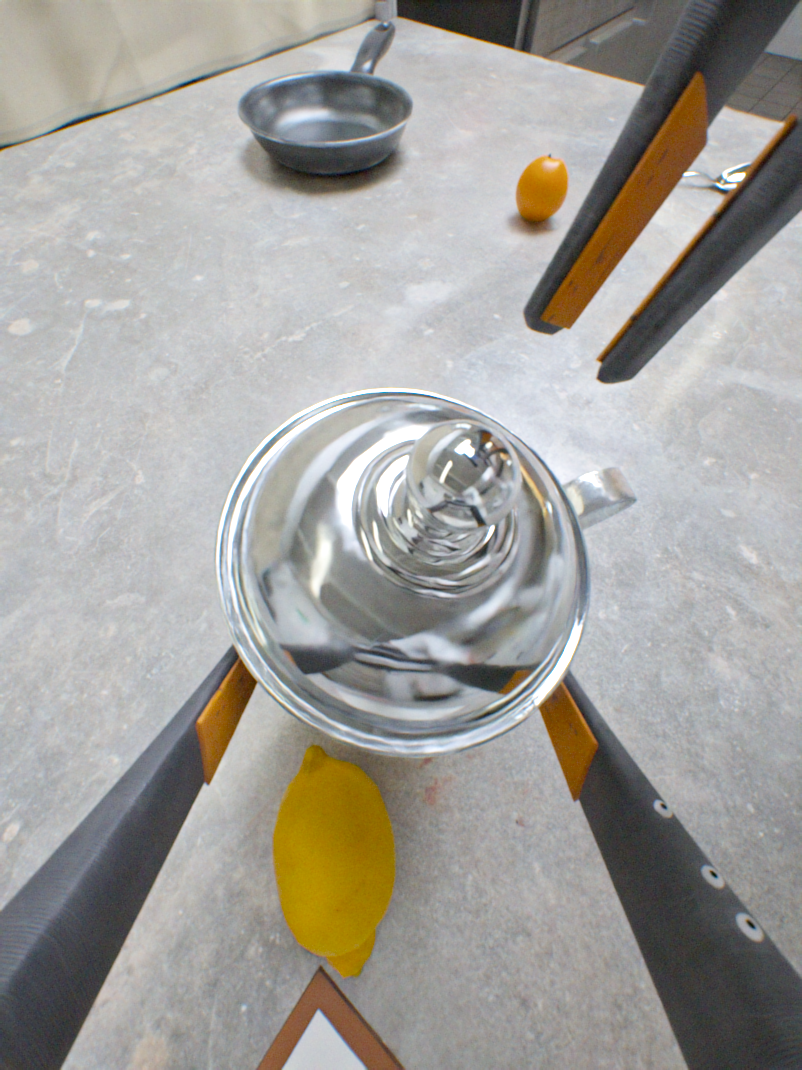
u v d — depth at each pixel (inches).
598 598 8.95
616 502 4.18
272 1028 5.90
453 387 11.87
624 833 2.53
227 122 19.79
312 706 2.86
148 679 8.04
